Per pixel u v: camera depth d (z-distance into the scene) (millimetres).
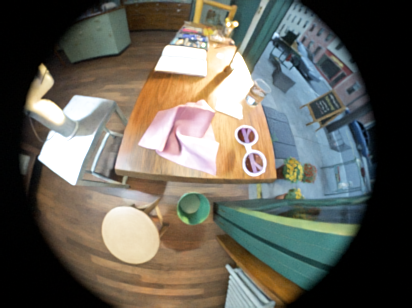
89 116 382
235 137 295
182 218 645
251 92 314
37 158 606
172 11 1613
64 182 671
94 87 1118
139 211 430
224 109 322
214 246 790
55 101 904
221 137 286
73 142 327
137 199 823
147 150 239
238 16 1193
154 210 822
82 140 341
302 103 2065
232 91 365
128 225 395
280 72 1697
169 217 826
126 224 394
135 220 411
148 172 223
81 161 314
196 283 618
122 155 223
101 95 1094
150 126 258
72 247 466
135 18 1617
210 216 886
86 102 401
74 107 377
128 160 223
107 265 520
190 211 871
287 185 1140
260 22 744
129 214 414
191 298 534
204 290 591
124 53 1505
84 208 663
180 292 553
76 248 480
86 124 367
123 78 1251
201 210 797
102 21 727
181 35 512
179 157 246
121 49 1391
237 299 394
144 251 364
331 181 1403
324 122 1486
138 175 230
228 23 510
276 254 218
